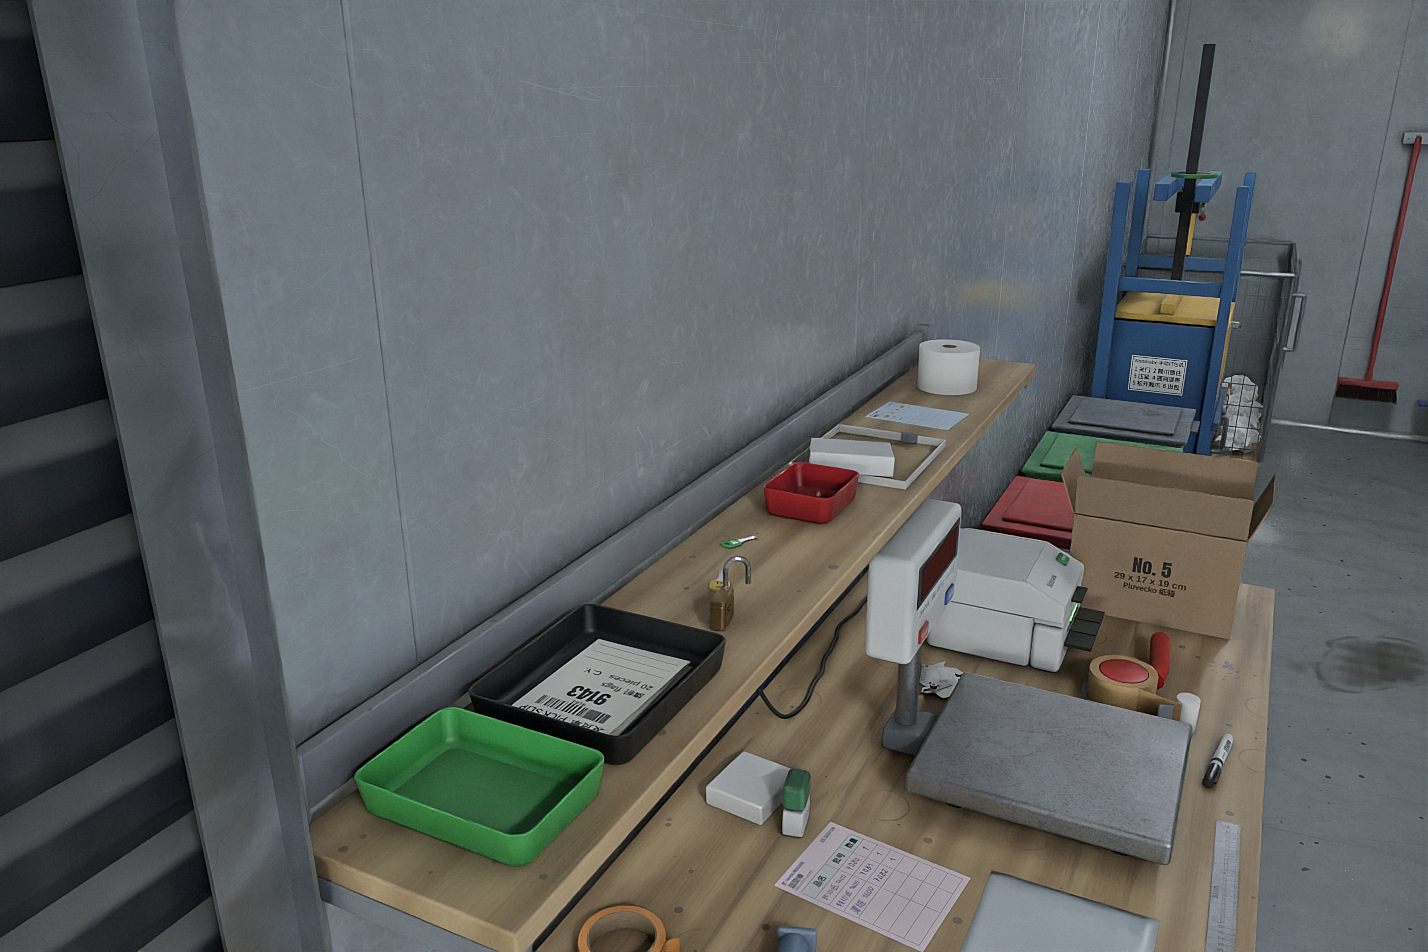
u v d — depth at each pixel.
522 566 1.156
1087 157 3.998
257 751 0.768
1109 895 1.339
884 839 1.439
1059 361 4.141
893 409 1.899
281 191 0.804
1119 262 4.108
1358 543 4.420
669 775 0.924
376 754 0.931
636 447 1.336
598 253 1.195
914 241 2.237
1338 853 2.668
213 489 0.701
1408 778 2.950
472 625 1.094
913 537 1.477
